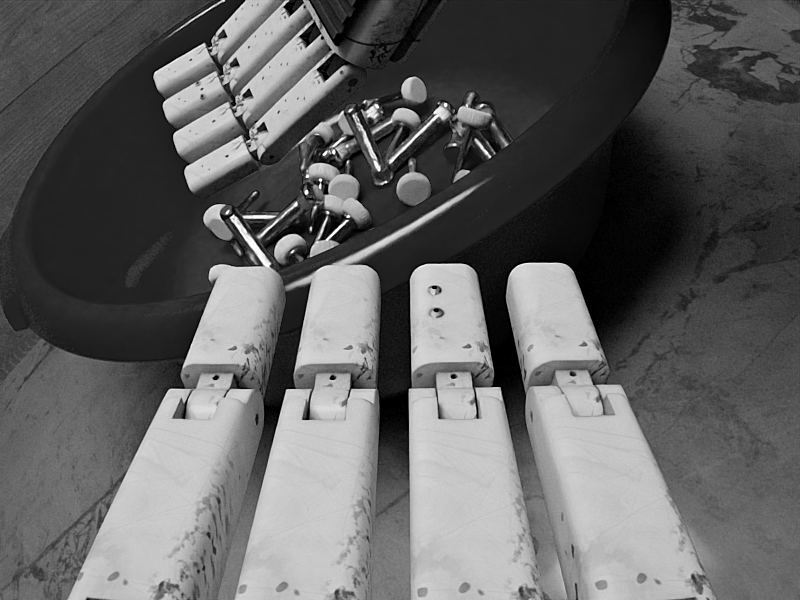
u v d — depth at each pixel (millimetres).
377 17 181
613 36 202
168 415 83
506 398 284
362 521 68
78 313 210
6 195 412
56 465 366
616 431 78
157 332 189
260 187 484
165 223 426
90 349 206
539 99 409
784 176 305
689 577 58
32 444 388
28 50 387
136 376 393
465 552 63
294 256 385
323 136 458
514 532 65
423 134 421
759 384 241
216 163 221
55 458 371
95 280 322
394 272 174
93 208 363
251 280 110
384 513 268
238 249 425
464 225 173
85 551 312
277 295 111
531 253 241
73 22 405
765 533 203
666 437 243
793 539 198
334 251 178
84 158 369
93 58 427
